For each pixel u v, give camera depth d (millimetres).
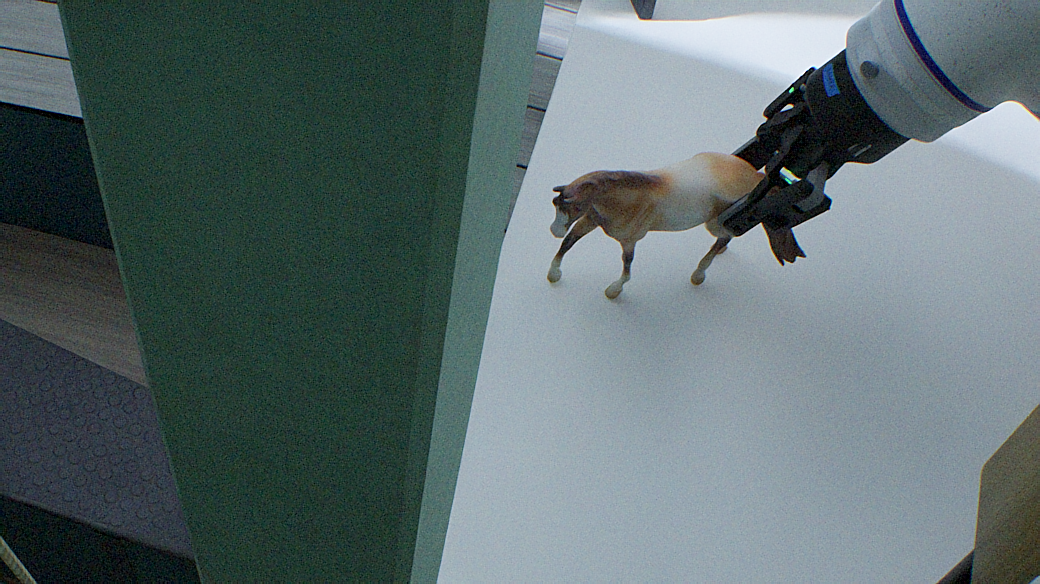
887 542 839
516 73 272
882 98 674
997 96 633
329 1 202
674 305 921
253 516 424
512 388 888
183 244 288
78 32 229
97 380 1531
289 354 318
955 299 932
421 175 238
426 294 275
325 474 375
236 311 308
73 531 1193
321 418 344
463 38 203
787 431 876
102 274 1604
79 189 1507
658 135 995
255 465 386
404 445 342
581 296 923
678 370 896
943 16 610
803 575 828
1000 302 933
